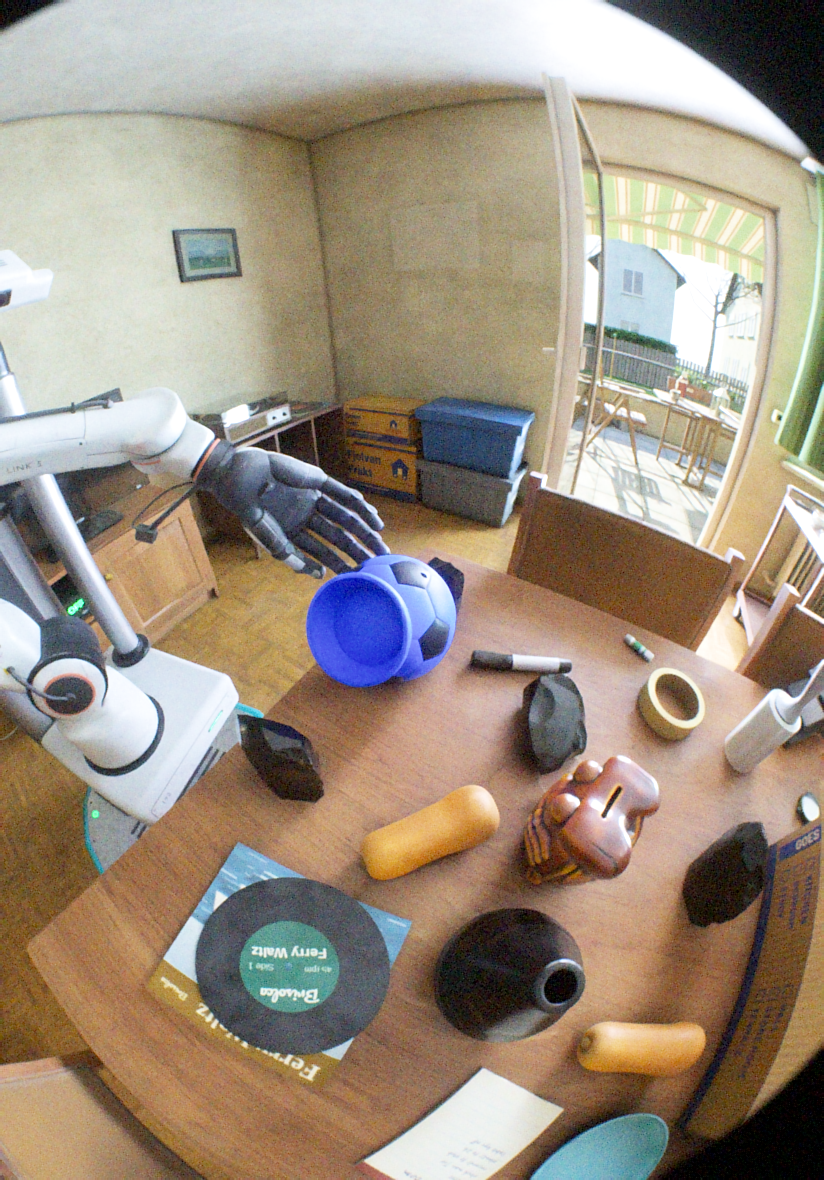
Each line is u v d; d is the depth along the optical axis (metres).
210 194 1.152
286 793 0.360
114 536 1.270
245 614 1.712
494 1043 0.158
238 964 0.233
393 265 1.699
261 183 1.285
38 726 0.562
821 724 0.213
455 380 1.995
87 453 0.331
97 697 0.449
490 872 0.283
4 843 0.906
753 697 0.331
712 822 0.243
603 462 2.770
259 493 0.435
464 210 1.239
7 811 1.005
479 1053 0.153
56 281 0.928
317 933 0.255
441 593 0.389
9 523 0.468
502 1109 0.098
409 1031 0.182
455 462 1.959
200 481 0.399
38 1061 0.114
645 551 0.476
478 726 0.404
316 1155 0.083
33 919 0.718
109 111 0.491
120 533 1.285
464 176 1.081
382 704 0.443
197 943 0.247
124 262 1.097
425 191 1.254
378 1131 0.103
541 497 0.572
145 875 0.303
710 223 0.784
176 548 1.502
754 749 0.246
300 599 1.750
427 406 1.884
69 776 1.138
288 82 0.596
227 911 0.272
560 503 0.551
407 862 0.272
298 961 0.236
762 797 0.231
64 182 0.650
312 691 0.467
